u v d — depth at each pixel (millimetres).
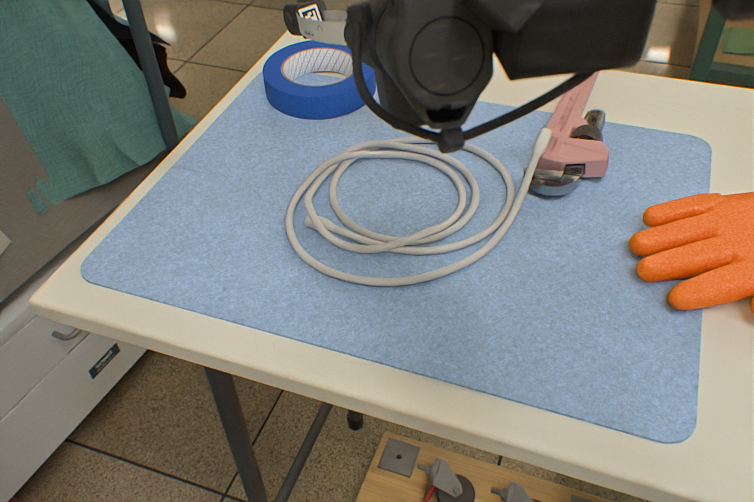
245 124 727
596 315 529
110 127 1115
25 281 1094
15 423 1109
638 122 712
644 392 479
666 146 677
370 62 363
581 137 660
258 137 710
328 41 423
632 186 636
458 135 317
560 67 275
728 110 722
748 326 521
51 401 1166
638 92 752
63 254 1135
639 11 264
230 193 647
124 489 1255
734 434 458
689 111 723
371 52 352
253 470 860
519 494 1159
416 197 635
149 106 1175
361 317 535
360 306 543
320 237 600
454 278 561
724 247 540
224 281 566
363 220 614
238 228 612
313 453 1293
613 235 591
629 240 563
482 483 1218
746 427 461
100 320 545
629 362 497
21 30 992
